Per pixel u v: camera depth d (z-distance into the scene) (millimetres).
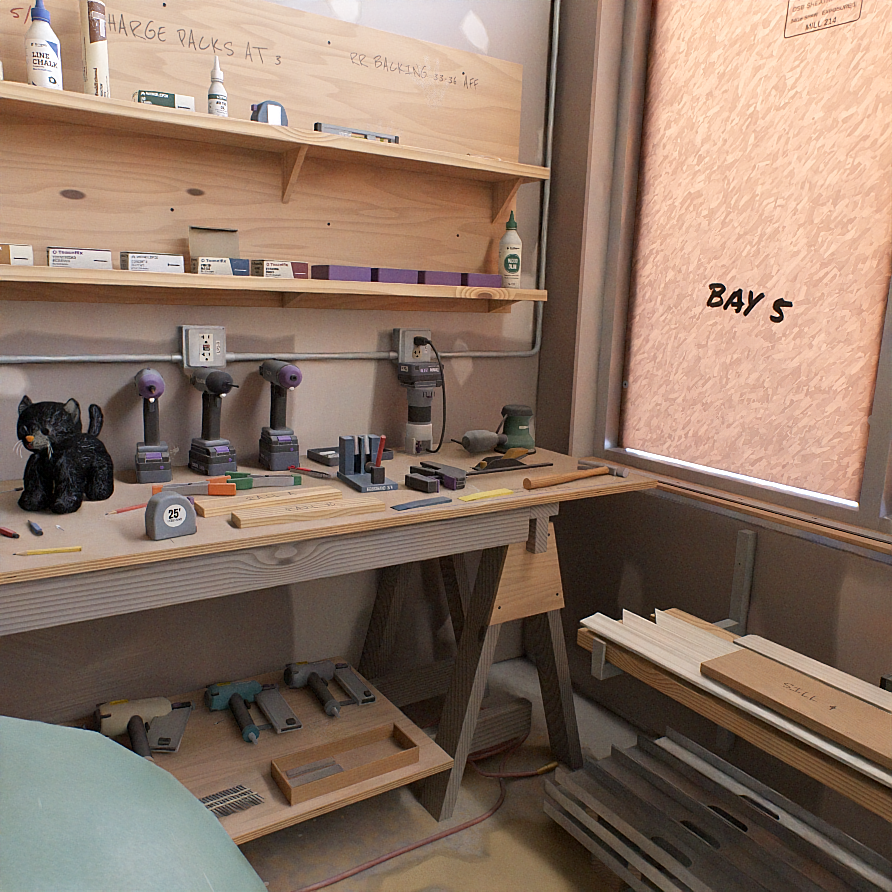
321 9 1965
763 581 1906
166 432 1938
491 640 1862
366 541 1560
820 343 1901
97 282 1612
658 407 2343
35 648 1861
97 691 1958
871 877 1549
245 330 2001
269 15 1880
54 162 1690
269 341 2041
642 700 2278
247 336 2007
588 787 1798
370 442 1867
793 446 1982
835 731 1278
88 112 1583
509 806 1941
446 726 1908
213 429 1885
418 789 1995
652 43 2262
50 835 206
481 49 2232
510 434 2260
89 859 203
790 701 1367
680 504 2103
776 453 2024
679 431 2284
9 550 1298
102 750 268
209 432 1882
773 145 1967
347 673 2137
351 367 2183
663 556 2168
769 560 1887
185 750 1804
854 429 1847
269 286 1811
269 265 1861
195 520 1410
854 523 1814
